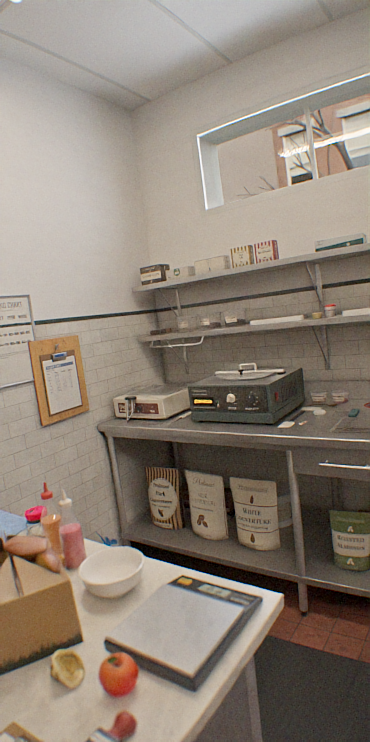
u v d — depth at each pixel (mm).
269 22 1997
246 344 2596
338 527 1896
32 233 2137
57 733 536
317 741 1256
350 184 2116
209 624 694
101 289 2523
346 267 2197
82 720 557
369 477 1634
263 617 741
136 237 2808
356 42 1965
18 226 2069
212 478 2309
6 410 1977
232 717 729
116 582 811
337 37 2010
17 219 2065
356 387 2244
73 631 718
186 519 2585
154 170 2774
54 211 2257
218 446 2833
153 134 2733
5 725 550
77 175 2400
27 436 2064
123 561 935
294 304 2387
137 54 2163
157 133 2715
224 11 1882
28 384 2083
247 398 1972
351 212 2138
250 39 2135
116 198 2664
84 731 538
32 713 573
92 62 2176
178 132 2627
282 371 2141
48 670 663
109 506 2495
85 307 2413
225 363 2701
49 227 2227
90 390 2416
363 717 1316
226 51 2231
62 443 2237
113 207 2638
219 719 691
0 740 518
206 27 1996
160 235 2829
